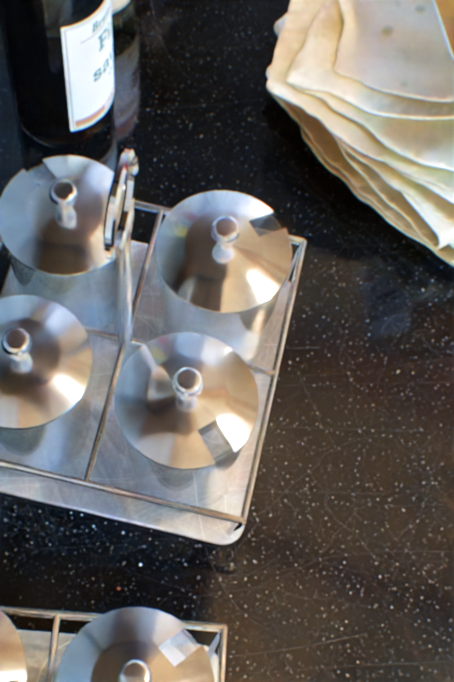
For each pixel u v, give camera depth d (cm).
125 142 68.1
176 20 71.6
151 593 58.2
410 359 63.7
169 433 52.5
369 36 63.6
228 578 58.7
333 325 64.3
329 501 60.5
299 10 64.6
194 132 68.6
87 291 63.9
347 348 63.8
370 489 60.8
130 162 47.9
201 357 54.0
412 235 66.4
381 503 60.6
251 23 71.8
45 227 56.1
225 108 69.3
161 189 67.1
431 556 59.6
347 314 64.6
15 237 56.2
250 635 57.7
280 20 67.4
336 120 62.7
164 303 63.8
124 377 53.8
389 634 58.0
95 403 61.4
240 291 55.5
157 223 61.0
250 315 63.8
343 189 67.6
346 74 62.7
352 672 57.2
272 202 67.1
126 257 50.9
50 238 55.9
